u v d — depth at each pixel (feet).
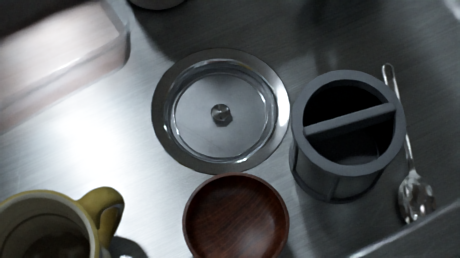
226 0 2.260
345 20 2.240
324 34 2.222
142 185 2.045
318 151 2.072
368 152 2.073
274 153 2.084
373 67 2.184
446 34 2.228
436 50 2.208
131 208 2.021
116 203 1.780
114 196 1.775
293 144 2.014
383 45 2.211
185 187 2.045
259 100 2.189
